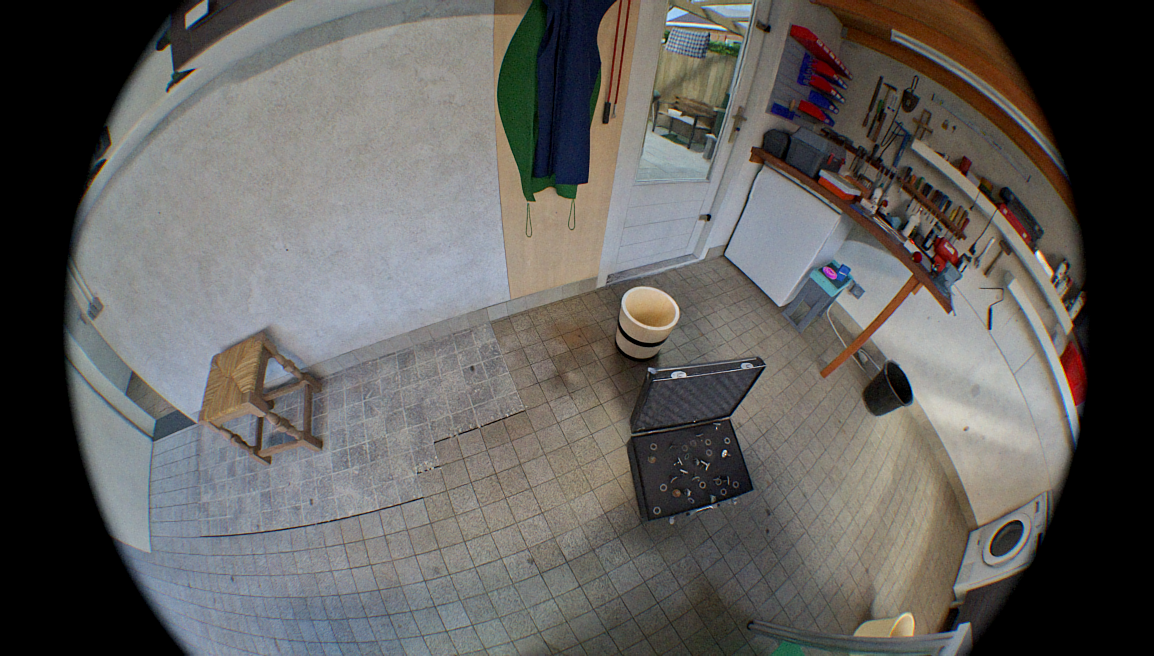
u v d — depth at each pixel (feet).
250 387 2.006
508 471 3.363
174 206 0.935
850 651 0.638
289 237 2.243
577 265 4.922
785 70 3.201
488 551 2.685
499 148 2.896
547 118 2.377
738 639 1.907
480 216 3.443
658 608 2.321
